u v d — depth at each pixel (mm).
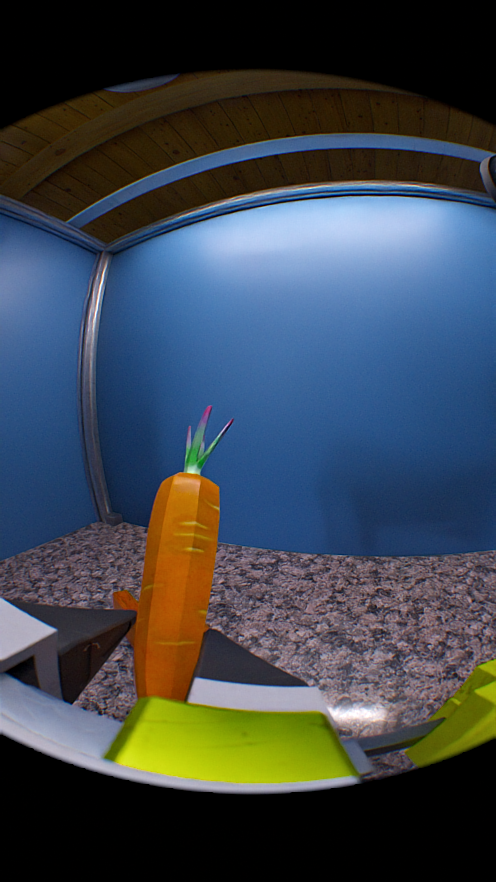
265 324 342
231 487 390
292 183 656
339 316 307
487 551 262
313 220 287
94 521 470
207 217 341
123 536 418
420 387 287
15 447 323
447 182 390
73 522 419
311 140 121
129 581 276
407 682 84
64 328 396
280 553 368
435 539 295
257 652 158
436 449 288
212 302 363
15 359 311
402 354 289
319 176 582
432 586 224
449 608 172
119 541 396
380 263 273
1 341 278
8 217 165
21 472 330
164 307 393
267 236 317
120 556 343
